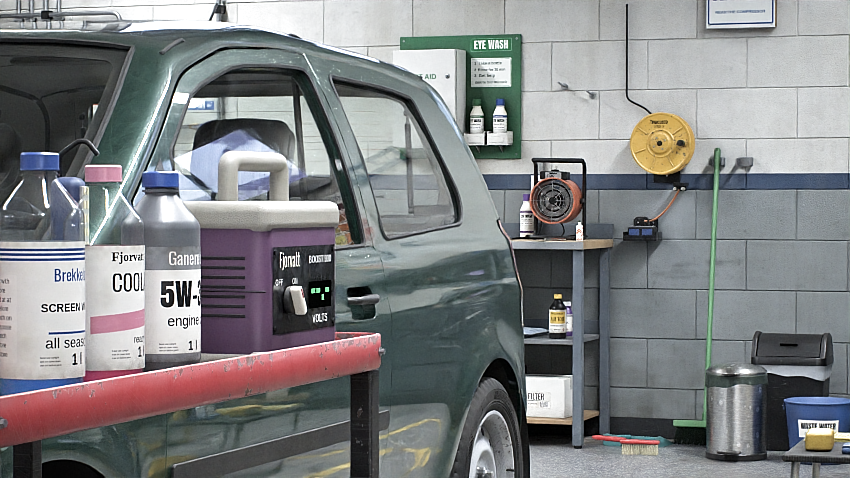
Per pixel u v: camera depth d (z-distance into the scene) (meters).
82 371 2.084
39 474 2.885
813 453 5.487
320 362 2.529
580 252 9.177
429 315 5.256
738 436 8.757
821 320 9.347
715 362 9.505
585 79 9.676
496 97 9.804
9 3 10.642
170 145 4.153
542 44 9.739
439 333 5.339
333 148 4.983
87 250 2.173
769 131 9.406
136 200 3.956
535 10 9.747
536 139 9.757
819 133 9.334
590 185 9.678
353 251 4.873
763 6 9.365
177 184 2.329
